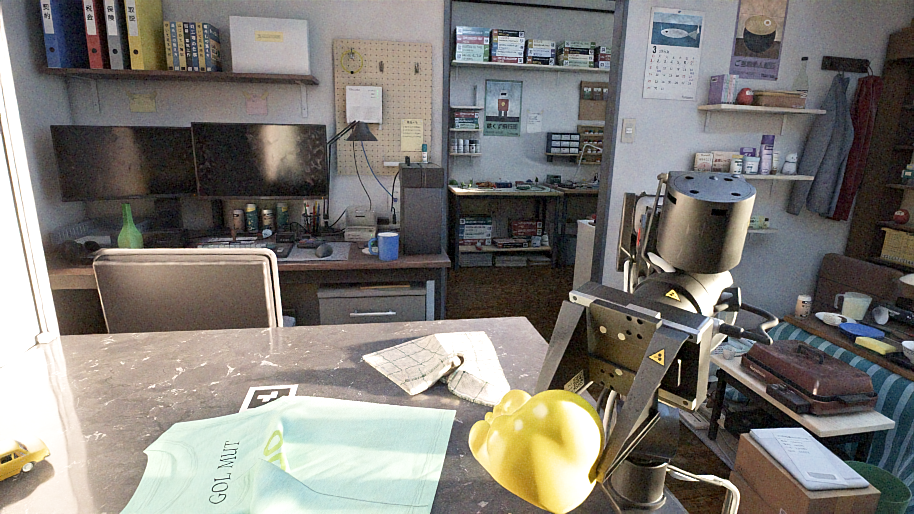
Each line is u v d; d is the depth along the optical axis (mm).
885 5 2550
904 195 2837
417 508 563
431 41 2221
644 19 2357
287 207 2236
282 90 2168
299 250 1897
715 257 357
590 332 367
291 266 1715
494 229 4881
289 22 1948
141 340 1000
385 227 2324
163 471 618
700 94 2501
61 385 815
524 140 4706
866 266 2571
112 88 2050
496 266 4461
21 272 933
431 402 804
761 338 342
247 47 1939
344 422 737
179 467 625
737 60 2486
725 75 2370
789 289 2907
